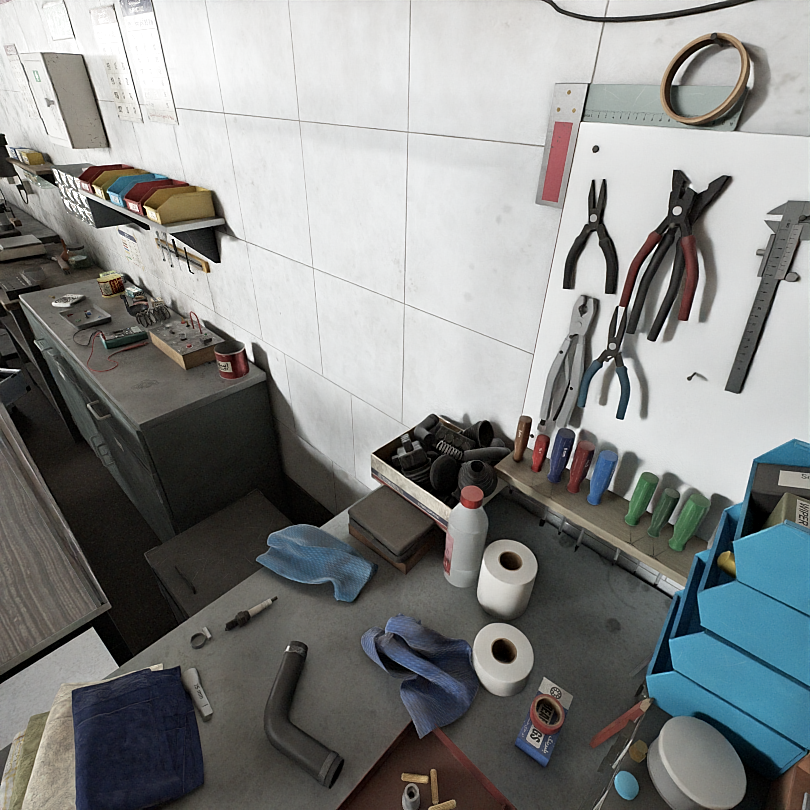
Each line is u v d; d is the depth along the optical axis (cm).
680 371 65.7
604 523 75.6
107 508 227.2
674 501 68.3
